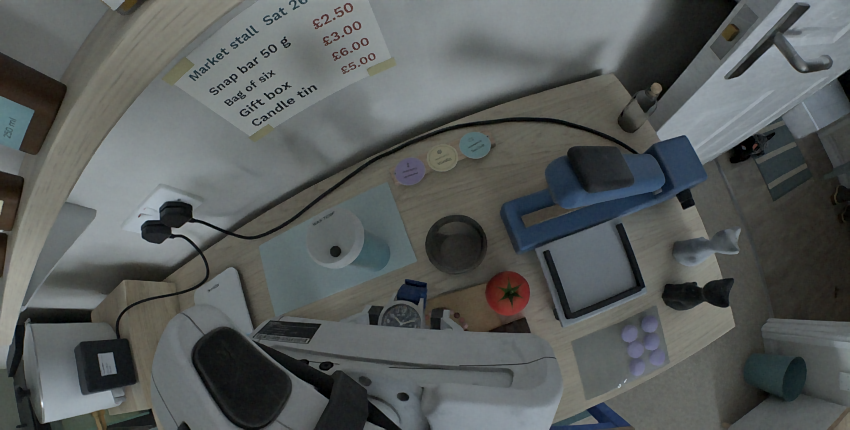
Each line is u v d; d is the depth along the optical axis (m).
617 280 0.296
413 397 0.119
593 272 0.305
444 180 0.407
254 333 0.171
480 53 0.302
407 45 0.265
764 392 0.701
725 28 0.141
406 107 0.376
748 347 0.769
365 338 0.168
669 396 0.873
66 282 0.363
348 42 0.236
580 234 0.313
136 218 0.330
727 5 0.185
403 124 0.414
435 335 0.169
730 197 0.856
